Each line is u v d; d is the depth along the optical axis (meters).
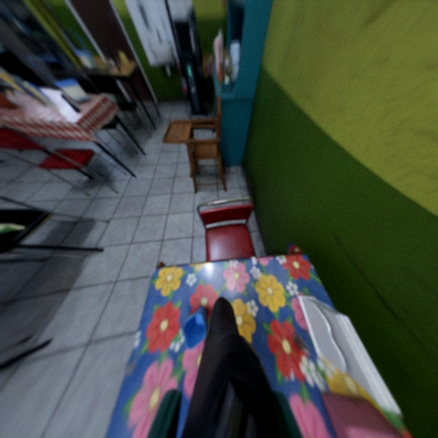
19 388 0.902
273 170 0.897
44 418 0.841
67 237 1.389
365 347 0.450
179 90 3.248
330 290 0.527
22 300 1.122
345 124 0.421
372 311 0.406
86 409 0.833
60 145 2.324
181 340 0.398
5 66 3.212
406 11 0.334
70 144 2.349
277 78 0.800
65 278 1.180
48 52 4.519
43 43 4.926
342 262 0.461
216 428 0.052
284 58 0.732
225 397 0.054
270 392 0.060
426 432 0.381
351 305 0.459
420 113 0.300
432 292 0.306
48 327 1.021
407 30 0.328
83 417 0.823
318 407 0.344
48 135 1.293
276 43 0.814
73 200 1.662
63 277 1.185
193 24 1.814
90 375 0.887
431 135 0.288
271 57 0.872
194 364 0.374
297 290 0.454
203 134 2.541
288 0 0.717
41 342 0.986
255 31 0.921
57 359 0.937
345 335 0.310
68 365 0.918
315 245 0.568
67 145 2.330
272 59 0.859
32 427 0.834
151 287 0.474
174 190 1.720
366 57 0.385
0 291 1.169
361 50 0.397
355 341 0.308
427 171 0.291
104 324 0.996
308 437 0.328
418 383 0.364
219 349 0.071
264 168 1.058
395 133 0.326
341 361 0.319
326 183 0.486
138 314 1.008
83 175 1.918
